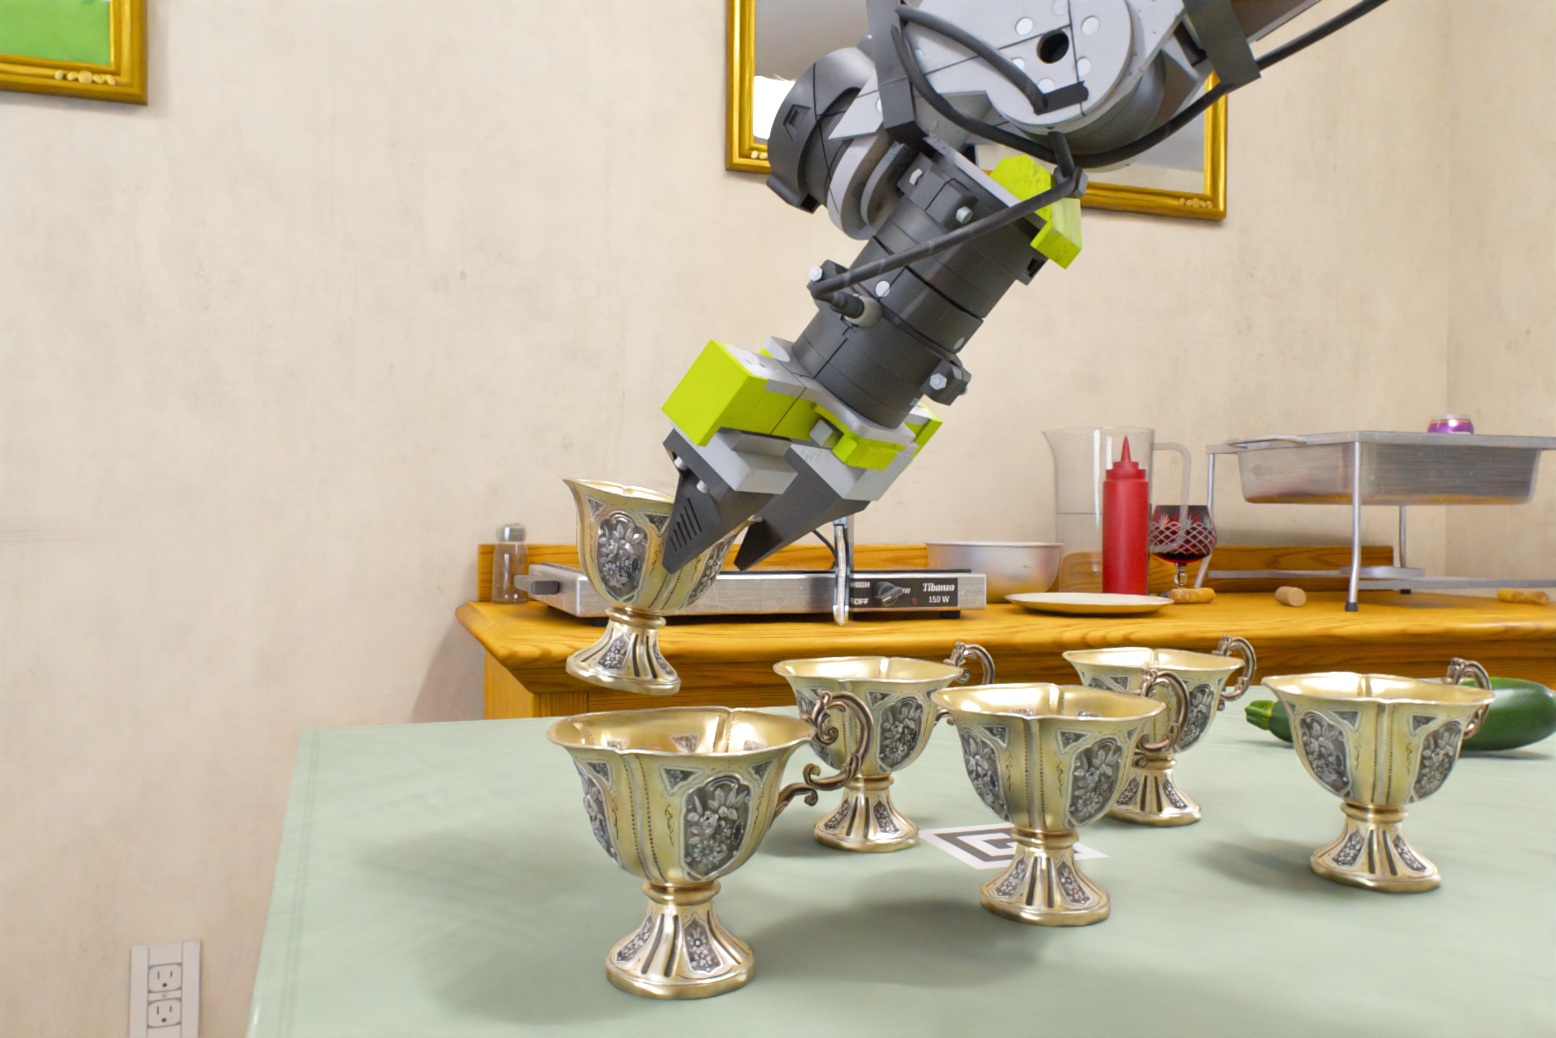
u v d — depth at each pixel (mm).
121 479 1366
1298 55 1892
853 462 489
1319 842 613
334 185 1439
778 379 446
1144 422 1802
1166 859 578
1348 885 539
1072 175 450
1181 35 462
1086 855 583
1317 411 1904
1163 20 416
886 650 1146
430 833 613
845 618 1162
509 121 1504
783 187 517
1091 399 1773
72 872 1351
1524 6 1868
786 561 1452
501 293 1501
